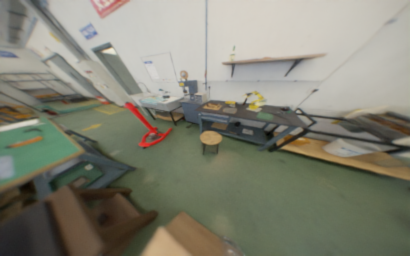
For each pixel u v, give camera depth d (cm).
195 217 74.7
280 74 98.1
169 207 80.8
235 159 123.1
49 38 231.5
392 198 81.4
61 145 64.9
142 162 123.6
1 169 47.9
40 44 277.7
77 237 35.0
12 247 31.6
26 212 39.8
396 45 61.5
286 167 110.6
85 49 205.0
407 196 82.3
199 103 150.5
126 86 278.8
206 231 59.9
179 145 150.8
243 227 69.0
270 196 85.6
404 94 75.2
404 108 76.2
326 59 77.9
